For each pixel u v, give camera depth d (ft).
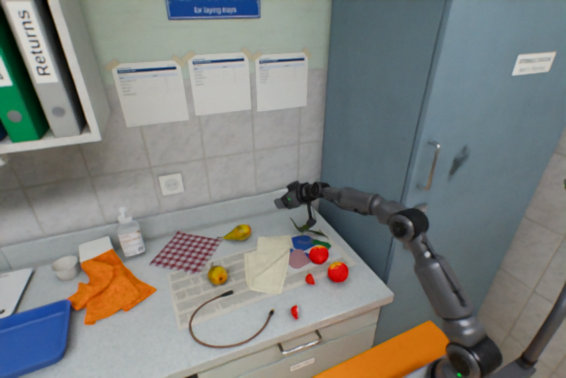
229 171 4.182
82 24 2.728
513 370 2.534
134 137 3.546
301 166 4.567
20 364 2.658
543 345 2.366
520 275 4.643
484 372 2.014
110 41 3.051
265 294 3.282
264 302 3.194
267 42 3.583
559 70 3.019
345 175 4.079
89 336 2.890
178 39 3.250
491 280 4.691
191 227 4.287
